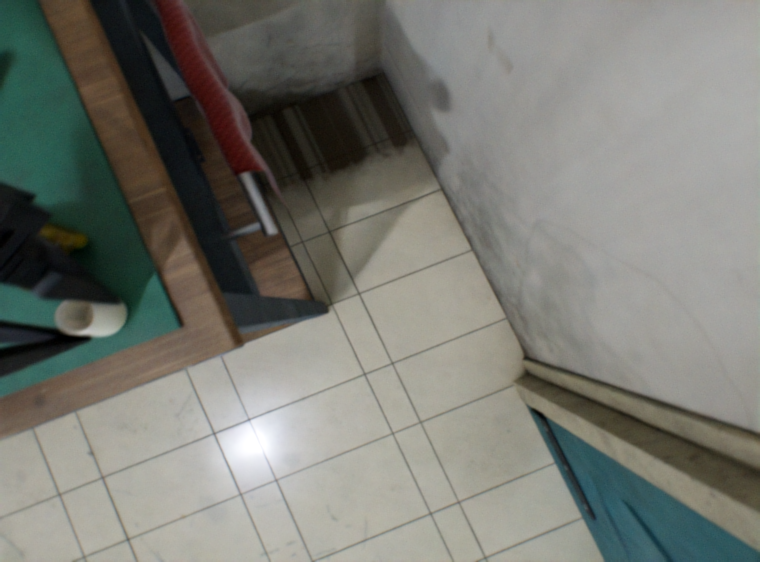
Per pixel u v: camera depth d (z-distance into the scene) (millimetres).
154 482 1142
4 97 358
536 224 749
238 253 496
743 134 337
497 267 1059
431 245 1200
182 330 346
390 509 1138
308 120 1230
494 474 1147
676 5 340
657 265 501
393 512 1138
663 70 378
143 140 361
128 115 362
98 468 1145
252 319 426
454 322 1181
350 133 1227
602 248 592
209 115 459
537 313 942
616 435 676
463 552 1129
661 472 581
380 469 1147
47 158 354
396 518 1136
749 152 339
